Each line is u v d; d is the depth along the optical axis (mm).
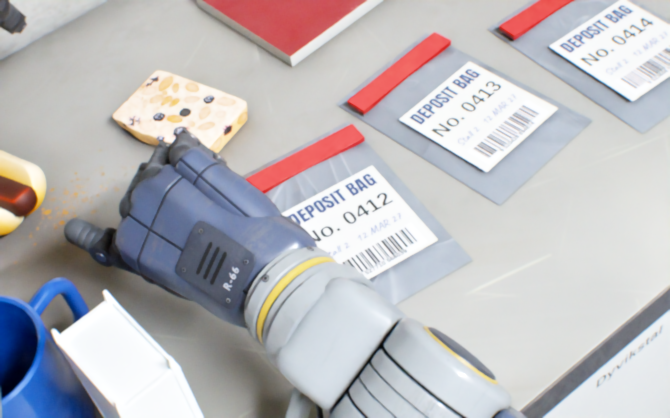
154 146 766
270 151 744
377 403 444
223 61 820
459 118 724
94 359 506
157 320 658
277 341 483
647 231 646
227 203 519
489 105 729
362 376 463
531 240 655
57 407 556
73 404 573
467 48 786
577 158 695
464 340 613
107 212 728
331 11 823
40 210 739
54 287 583
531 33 778
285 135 753
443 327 621
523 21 783
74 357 506
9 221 693
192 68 820
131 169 753
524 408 578
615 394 771
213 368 627
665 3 785
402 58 776
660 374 817
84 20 884
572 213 664
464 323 621
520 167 692
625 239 644
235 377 620
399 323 465
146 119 765
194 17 864
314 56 807
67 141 784
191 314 657
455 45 790
